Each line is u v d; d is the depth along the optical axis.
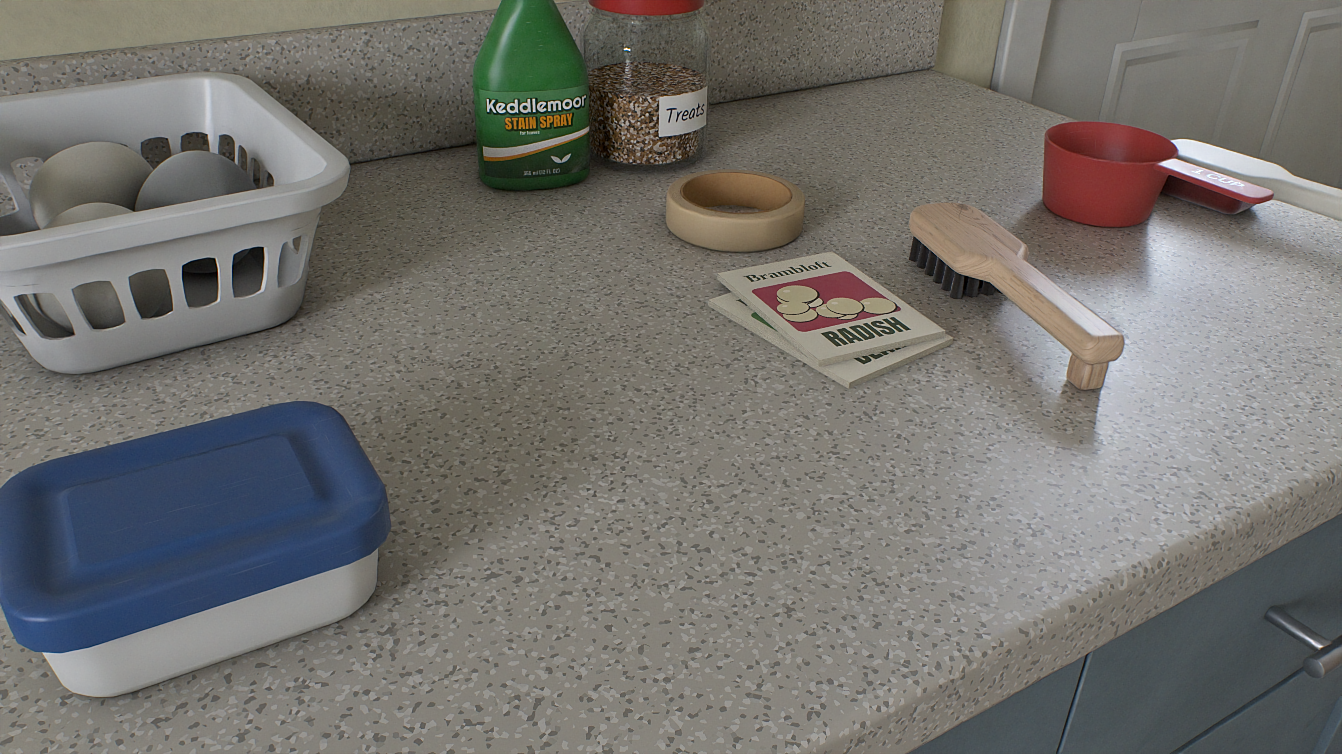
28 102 0.656
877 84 1.053
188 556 0.370
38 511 0.388
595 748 0.364
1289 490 0.501
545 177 0.786
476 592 0.427
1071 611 0.430
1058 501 0.488
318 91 0.788
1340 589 0.669
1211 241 0.745
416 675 0.389
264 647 0.399
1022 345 0.612
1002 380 0.578
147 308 0.573
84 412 0.528
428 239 0.713
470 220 0.742
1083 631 0.442
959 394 0.565
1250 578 0.577
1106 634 0.456
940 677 0.398
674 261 0.694
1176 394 0.570
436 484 0.486
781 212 0.706
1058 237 0.744
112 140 0.686
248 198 0.531
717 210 0.769
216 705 0.375
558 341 0.601
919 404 0.555
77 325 0.532
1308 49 1.496
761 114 0.962
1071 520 0.476
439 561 0.442
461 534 0.457
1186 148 0.808
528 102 0.754
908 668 0.399
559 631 0.410
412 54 0.812
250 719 0.370
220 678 0.386
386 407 0.539
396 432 0.521
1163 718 0.604
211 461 0.414
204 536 0.377
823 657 0.402
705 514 0.473
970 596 0.433
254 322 0.591
